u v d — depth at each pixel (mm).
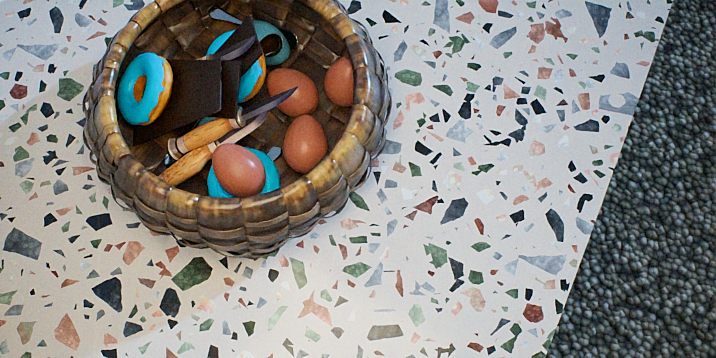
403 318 1098
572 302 2031
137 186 1045
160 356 1080
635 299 2033
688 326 2009
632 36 1250
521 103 1210
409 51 1239
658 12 1266
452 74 1226
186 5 1223
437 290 1112
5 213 1148
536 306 1104
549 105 1209
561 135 1192
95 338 1087
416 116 1202
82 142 1186
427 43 1244
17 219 1145
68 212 1149
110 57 1093
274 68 1224
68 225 1142
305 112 1164
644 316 2018
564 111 1205
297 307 1103
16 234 1137
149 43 1209
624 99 1213
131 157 1046
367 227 1143
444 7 1267
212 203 1021
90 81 1221
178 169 1121
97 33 1250
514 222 1145
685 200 2125
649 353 1986
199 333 1091
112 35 1248
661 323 2012
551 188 1163
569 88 1219
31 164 1174
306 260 1126
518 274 1120
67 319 1096
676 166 2158
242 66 1101
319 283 1115
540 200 1157
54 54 1237
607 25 1257
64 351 1081
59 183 1164
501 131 1194
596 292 2040
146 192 1035
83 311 1100
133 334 1090
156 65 1127
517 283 1115
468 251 1131
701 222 2104
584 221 1146
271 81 1164
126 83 1162
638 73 1228
